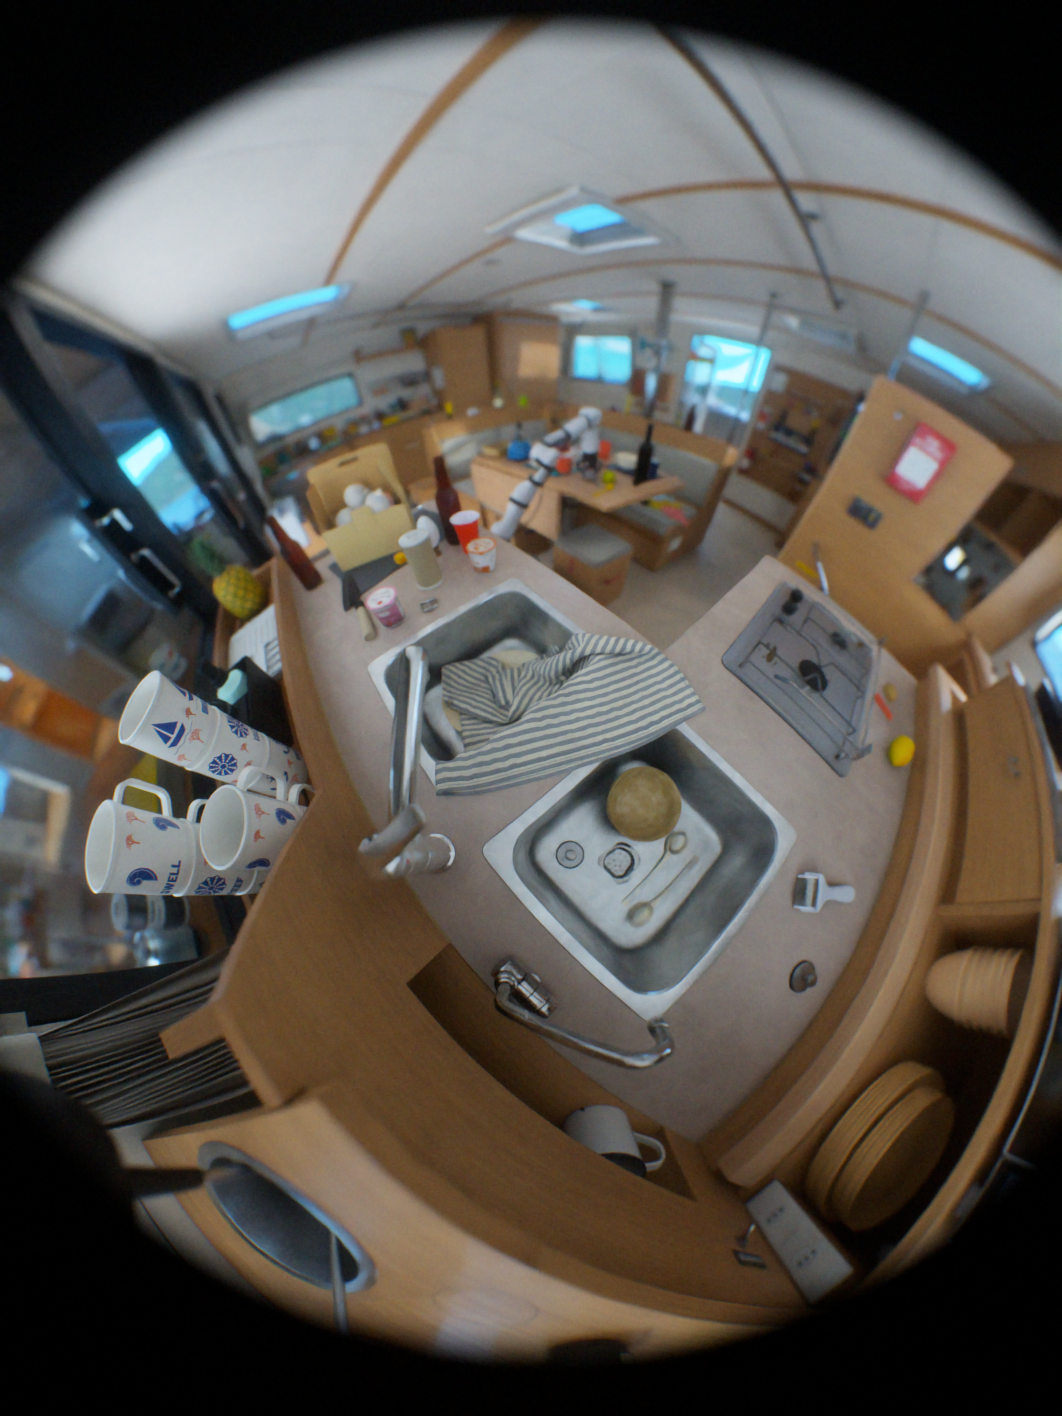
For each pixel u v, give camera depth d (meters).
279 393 1.288
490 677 0.603
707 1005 0.226
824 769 0.388
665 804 0.484
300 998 0.082
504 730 0.425
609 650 0.479
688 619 1.776
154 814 0.120
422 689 0.273
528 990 0.227
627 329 1.954
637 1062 0.102
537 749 0.413
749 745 0.417
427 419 2.273
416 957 0.207
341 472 0.508
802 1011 0.192
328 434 1.942
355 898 0.206
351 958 0.143
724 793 0.415
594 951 0.291
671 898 0.421
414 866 0.233
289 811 0.235
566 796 0.394
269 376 1.097
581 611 0.556
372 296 0.696
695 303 0.958
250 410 1.207
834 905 0.271
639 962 0.326
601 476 1.276
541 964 0.270
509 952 0.277
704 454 1.537
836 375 1.038
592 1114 0.138
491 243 0.416
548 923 0.296
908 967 0.131
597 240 0.412
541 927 0.295
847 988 0.180
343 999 0.105
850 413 1.111
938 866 0.193
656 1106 0.145
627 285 0.878
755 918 0.283
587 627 0.535
